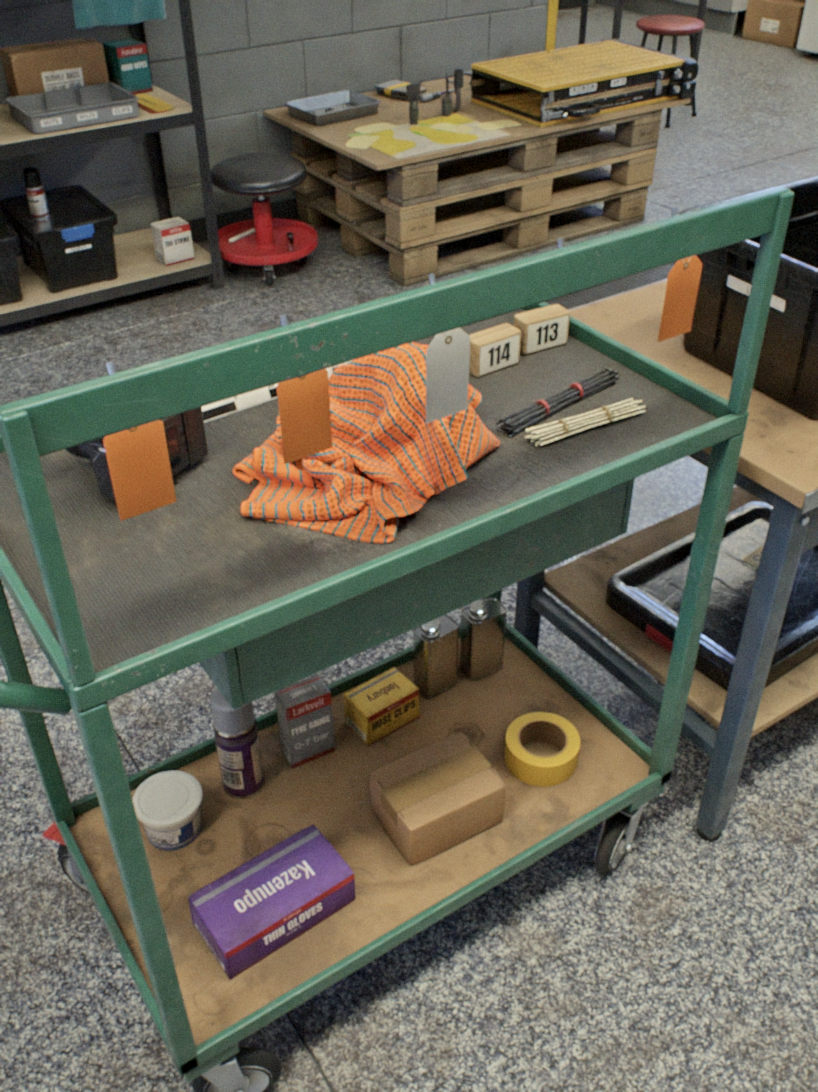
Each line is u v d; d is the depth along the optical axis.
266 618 1.006
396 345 0.933
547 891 1.767
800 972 1.647
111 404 0.804
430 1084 1.513
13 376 3.238
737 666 1.615
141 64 3.520
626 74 3.854
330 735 1.727
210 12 3.708
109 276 3.557
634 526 2.593
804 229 1.700
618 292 3.694
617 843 1.725
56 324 3.531
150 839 1.599
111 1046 1.560
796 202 1.662
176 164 3.916
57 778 1.568
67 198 3.593
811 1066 1.529
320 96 3.951
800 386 1.492
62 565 0.847
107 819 1.028
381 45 4.137
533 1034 1.570
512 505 1.138
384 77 4.215
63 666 0.942
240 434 1.302
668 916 1.727
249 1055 1.428
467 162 3.964
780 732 2.048
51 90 3.397
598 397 1.370
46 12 3.419
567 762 1.672
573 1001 1.611
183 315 3.580
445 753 1.631
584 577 2.071
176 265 3.672
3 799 1.930
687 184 4.619
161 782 1.611
